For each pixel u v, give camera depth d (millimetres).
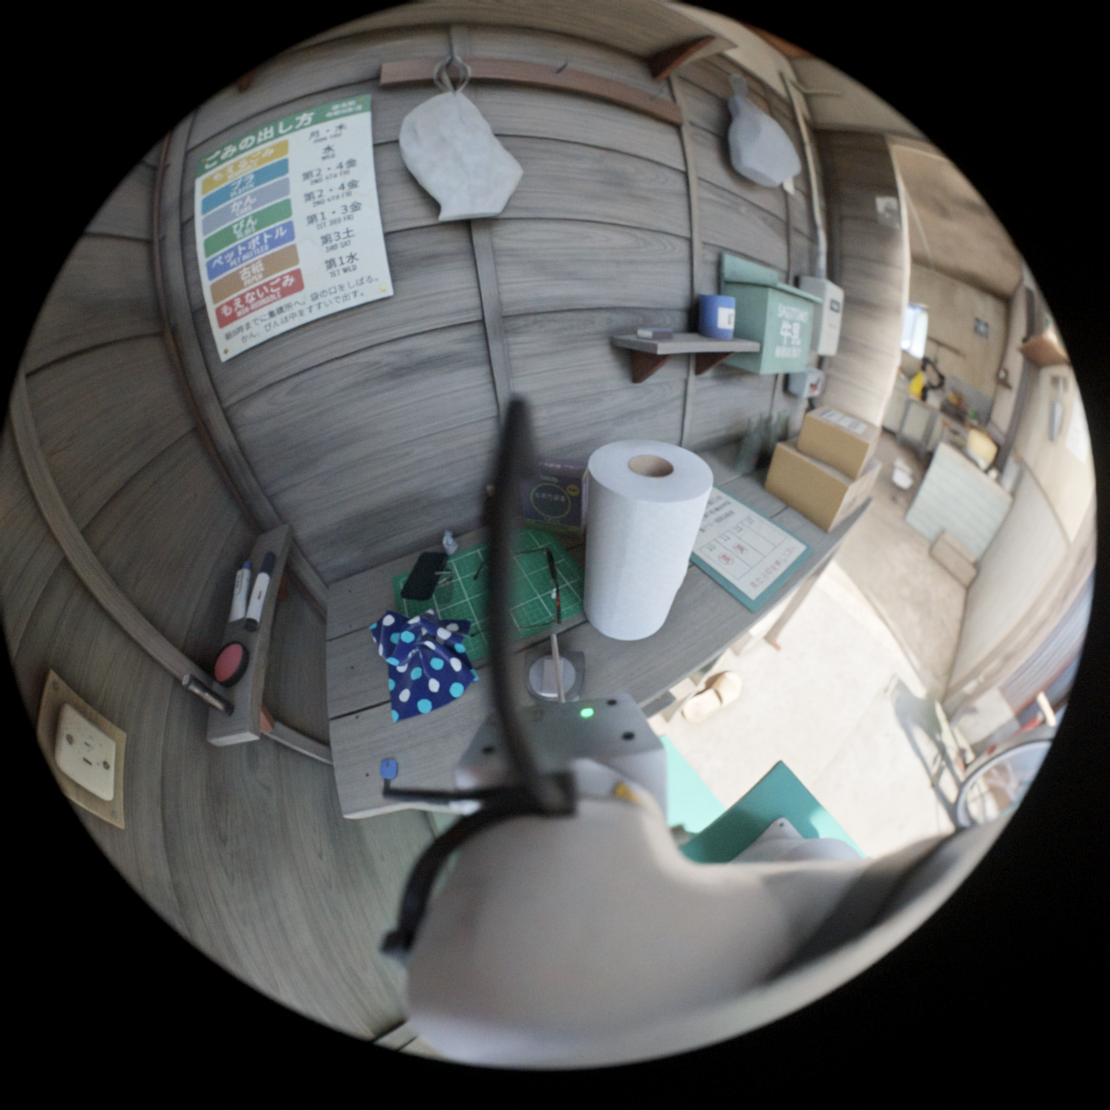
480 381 482
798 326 522
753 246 491
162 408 201
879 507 1533
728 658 1015
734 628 394
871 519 1456
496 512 53
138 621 127
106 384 92
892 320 499
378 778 274
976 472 742
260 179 129
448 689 366
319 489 457
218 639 250
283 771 245
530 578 506
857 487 460
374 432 450
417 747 309
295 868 144
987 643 391
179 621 190
